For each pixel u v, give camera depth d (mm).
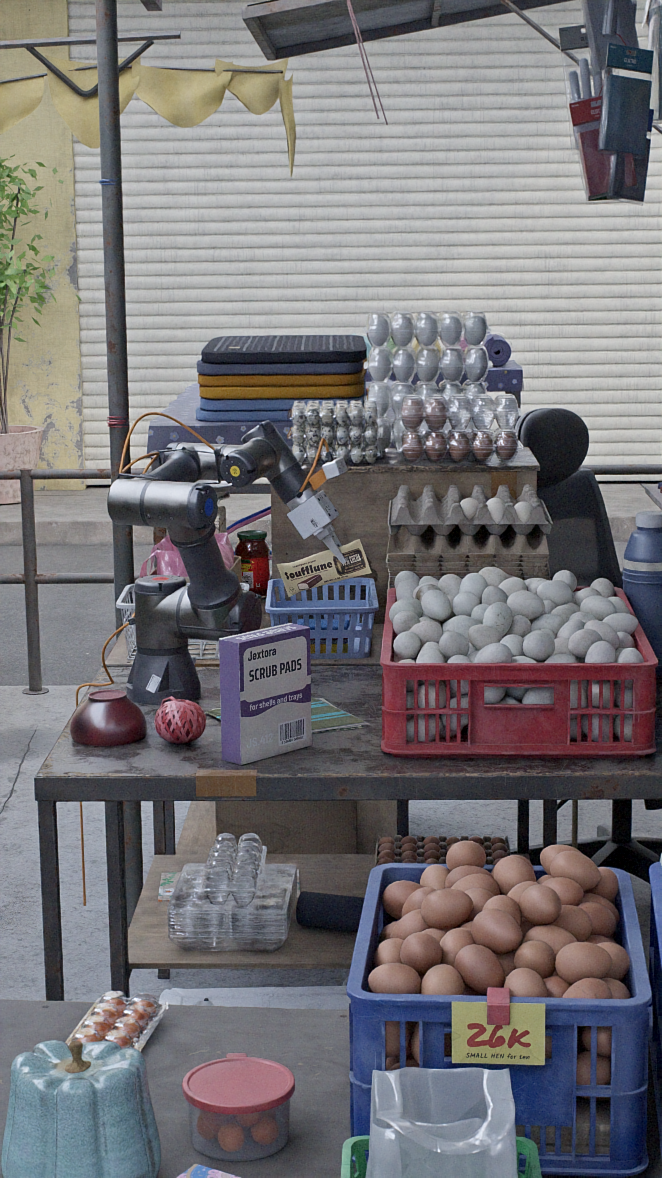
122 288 4435
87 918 4813
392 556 3563
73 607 8580
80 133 6976
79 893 4990
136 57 6889
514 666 2911
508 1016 1868
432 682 2945
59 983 2955
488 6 7575
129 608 3587
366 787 2880
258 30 6913
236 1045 2236
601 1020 1878
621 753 2929
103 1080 1843
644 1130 1931
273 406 4390
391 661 3045
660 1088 2062
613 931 2100
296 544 3887
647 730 2931
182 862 4312
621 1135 1902
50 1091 1836
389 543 3574
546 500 4892
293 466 3346
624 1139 1903
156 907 4036
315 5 6863
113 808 3598
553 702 2952
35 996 4340
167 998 3489
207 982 4407
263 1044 2238
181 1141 2008
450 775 2877
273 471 3342
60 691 7081
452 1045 1886
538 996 1897
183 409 4690
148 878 4211
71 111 6960
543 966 1945
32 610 7000
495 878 2162
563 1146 1923
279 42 7488
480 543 3672
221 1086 1990
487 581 3319
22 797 5810
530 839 5373
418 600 3219
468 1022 1879
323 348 4413
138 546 10108
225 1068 2031
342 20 7268
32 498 6931
